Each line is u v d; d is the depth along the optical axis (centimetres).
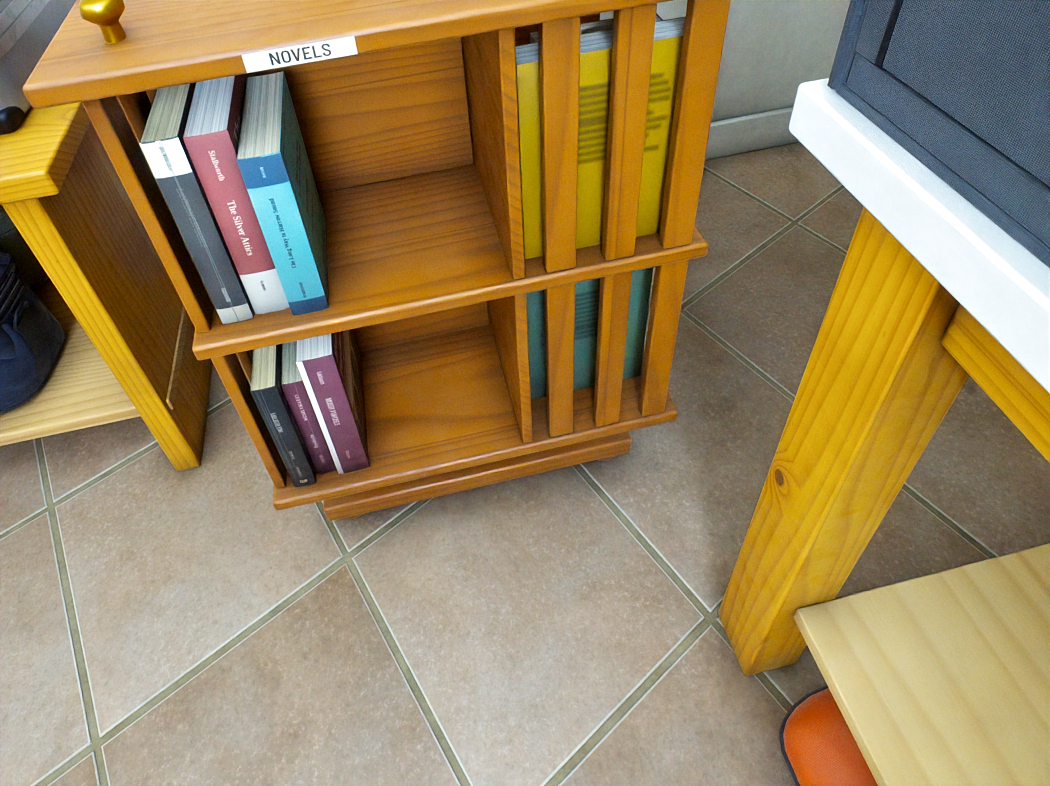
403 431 80.3
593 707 71.7
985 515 82.6
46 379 92.2
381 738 71.3
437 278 62.3
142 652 79.4
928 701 56.1
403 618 79.7
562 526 86.1
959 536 81.1
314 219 62.0
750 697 71.1
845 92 37.1
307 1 46.9
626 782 66.9
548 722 71.0
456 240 65.9
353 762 69.9
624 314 67.1
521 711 72.0
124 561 87.6
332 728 72.3
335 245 66.9
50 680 78.1
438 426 80.4
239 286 58.1
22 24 70.6
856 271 41.7
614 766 67.9
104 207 81.2
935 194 31.1
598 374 72.6
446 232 66.9
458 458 77.1
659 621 77.2
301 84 65.4
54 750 73.0
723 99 132.0
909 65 32.2
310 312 60.5
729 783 66.1
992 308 28.6
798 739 64.6
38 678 78.3
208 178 51.5
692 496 87.5
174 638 80.3
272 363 67.5
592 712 71.4
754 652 68.6
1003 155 28.5
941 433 90.9
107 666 78.6
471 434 79.3
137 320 84.6
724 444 92.5
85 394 90.8
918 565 79.1
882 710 55.9
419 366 87.2
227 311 59.5
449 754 69.9
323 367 65.5
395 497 85.6
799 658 73.3
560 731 70.4
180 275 55.5
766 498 59.5
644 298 74.6
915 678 57.4
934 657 58.3
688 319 109.0
